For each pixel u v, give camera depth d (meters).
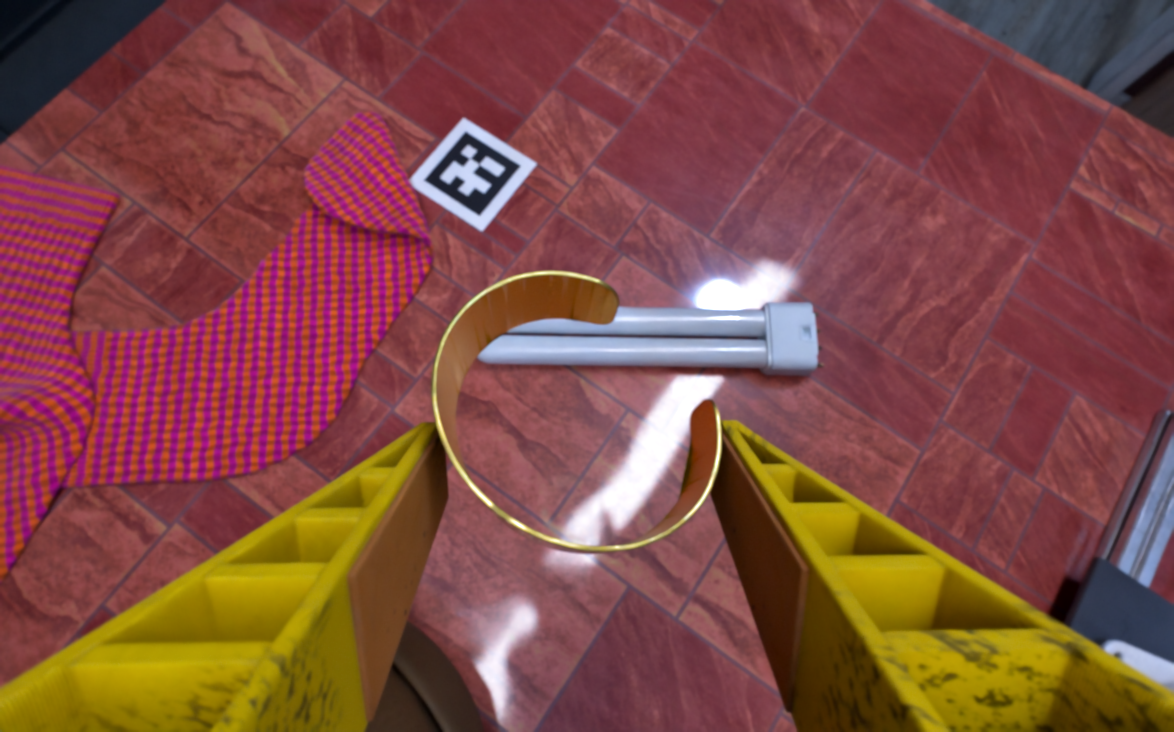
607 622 0.354
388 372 0.388
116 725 0.068
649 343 0.380
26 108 0.522
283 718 0.065
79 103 0.430
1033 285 0.422
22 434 0.360
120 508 0.360
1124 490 0.384
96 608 0.345
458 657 0.346
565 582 0.359
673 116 0.446
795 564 0.087
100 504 0.360
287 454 0.369
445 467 0.139
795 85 0.457
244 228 0.410
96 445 0.364
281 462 0.371
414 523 0.112
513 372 0.391
